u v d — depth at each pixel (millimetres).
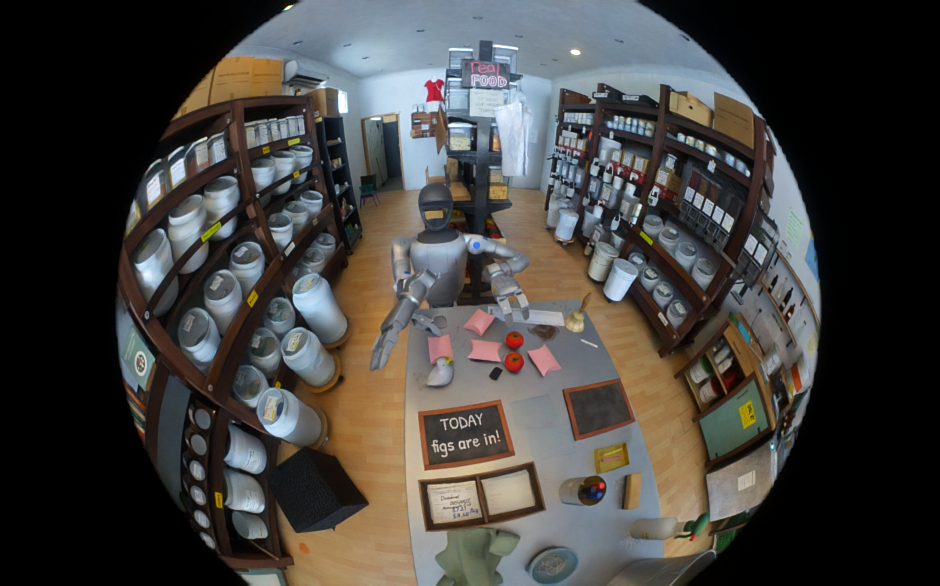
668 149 1105
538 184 5157
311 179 1626
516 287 654
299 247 1490
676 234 1398
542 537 304
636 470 387
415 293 501
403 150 4195
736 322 778
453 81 805
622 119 1453
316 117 1402
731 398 713
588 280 2453
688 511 499
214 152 352
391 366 1634
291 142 1064
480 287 1950
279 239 1217
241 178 686
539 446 485
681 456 917
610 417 516
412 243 742
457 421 534
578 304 858
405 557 656
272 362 1097
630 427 487
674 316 1435
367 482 1005
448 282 841
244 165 649
